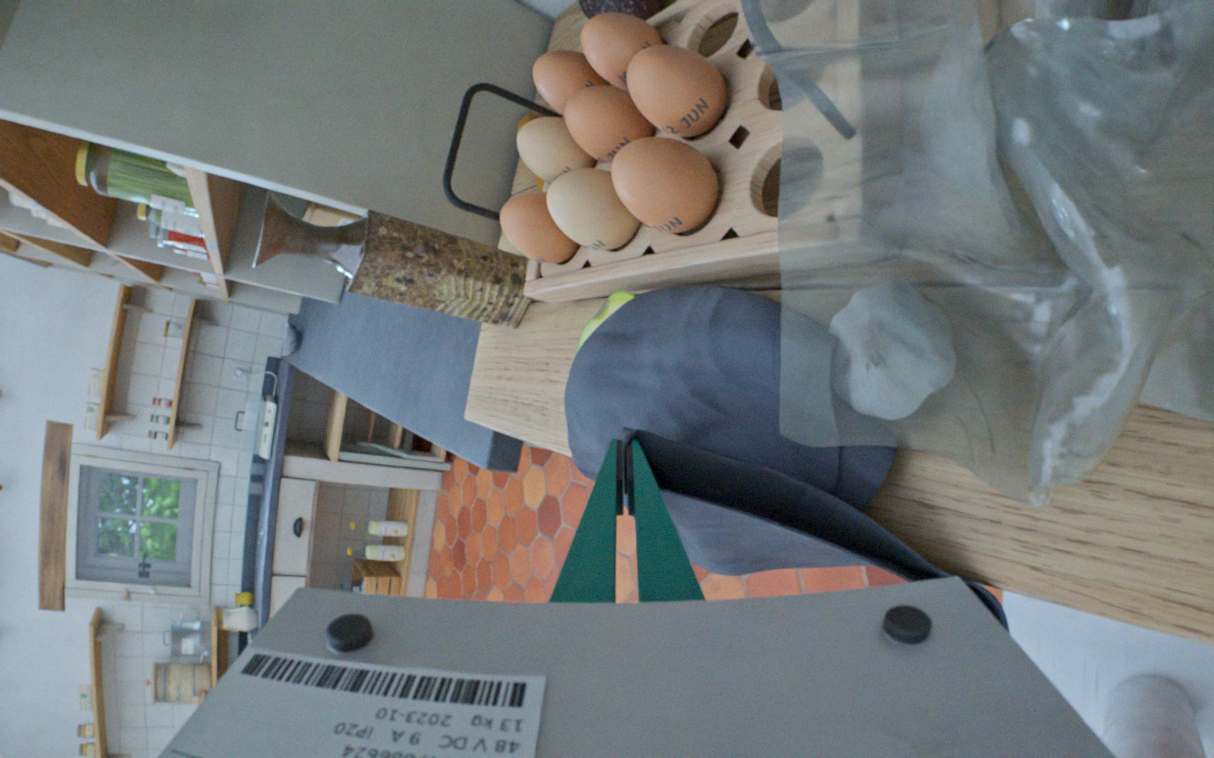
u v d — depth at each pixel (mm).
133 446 2155
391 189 460
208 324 2286
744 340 207
